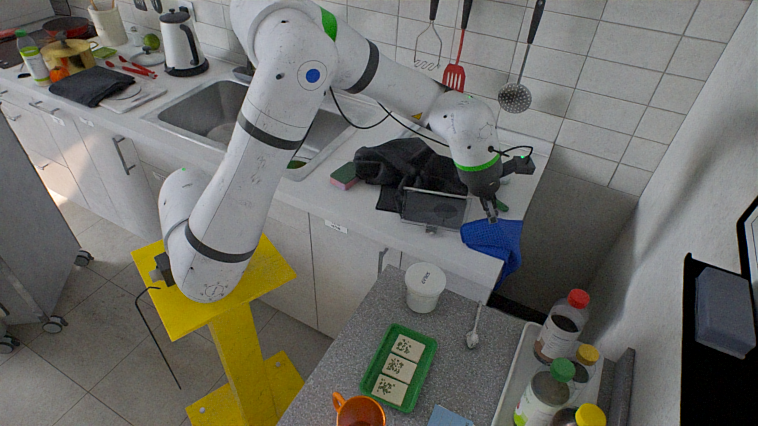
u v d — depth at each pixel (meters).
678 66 1.174
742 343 0.462
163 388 1.738
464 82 1.423
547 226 1.670
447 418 0.829
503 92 1.383
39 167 2.195
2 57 1.940
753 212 0.601
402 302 1.027
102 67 1.821
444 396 0.864
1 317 1.789
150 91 1.732
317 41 0.586
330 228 1.366
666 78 1.203
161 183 1.743
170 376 1.775
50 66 1.813
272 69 0.601
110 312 1.992
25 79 1.805
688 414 0.420
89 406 1.679
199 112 1.797
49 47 1.801
